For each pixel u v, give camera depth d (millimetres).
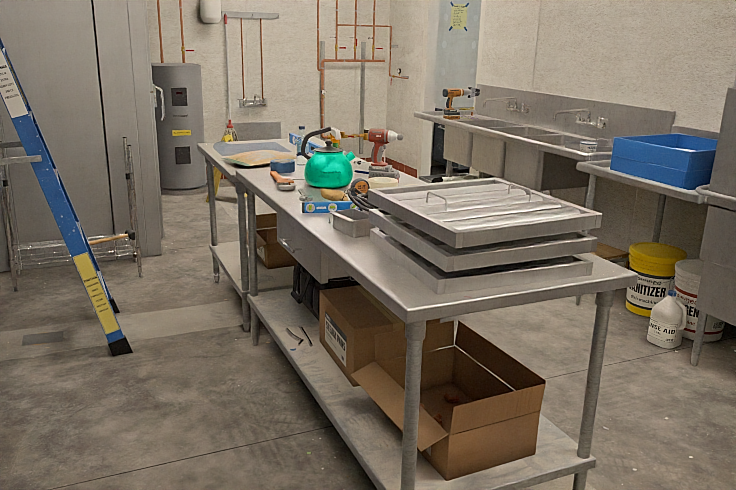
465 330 2490
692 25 3965
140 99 4465
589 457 2171
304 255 2420
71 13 4164
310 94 7416
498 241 1762
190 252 4893
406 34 7201
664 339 3562
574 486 2208
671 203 4229
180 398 2974
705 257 3221
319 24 7236
